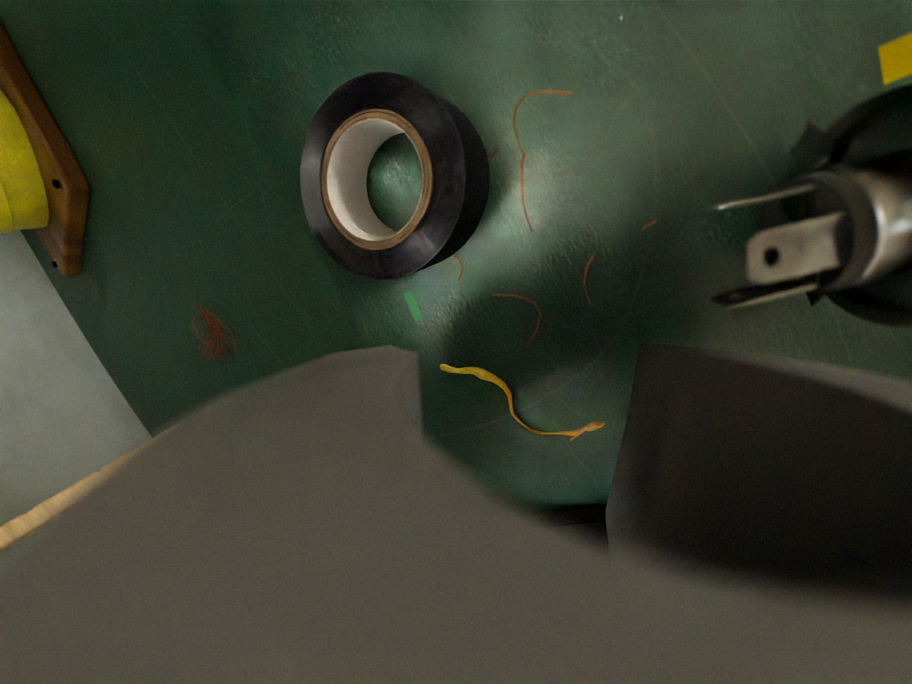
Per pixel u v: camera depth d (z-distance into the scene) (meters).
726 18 0.056
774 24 0.054
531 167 0.084
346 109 0.076
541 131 0.080
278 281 0.136
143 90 0.123
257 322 0.153
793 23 0.052
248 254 0.137
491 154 0.087
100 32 0.119
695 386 0.054
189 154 0.127
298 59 0.093
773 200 0.053
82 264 0.224
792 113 0.059
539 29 0.069
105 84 0.131
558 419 0.113
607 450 0.110
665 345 0.073
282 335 0.148
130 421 0.318
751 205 0.069
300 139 0.105
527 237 0.093
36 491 0.235
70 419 0.273
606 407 0.104
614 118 0.073
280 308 0.142
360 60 0.087
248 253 0.136
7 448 0.228
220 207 0.132
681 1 0.058
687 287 0.082
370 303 0.122
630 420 0.087
